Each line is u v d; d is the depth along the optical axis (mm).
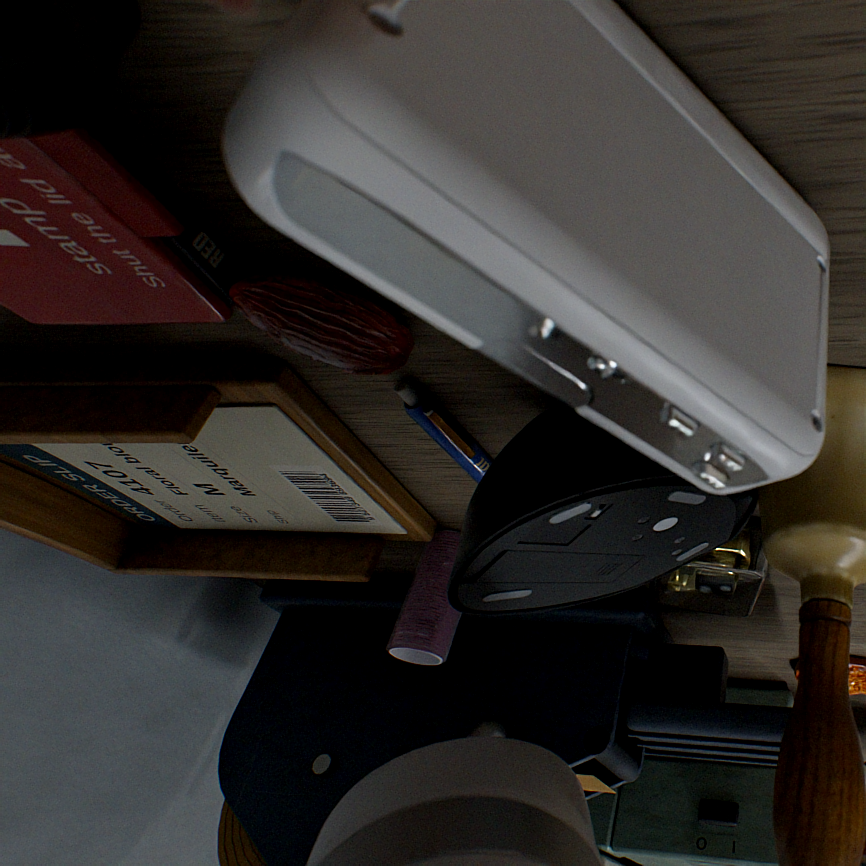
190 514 376
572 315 120
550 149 121
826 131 179
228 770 410
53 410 283
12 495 350
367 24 103
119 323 240
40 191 198
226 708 499
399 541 410
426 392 289
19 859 407
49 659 402
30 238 212
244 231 229
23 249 217
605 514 231
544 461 231
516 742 226
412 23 109
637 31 155
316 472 324
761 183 173
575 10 141
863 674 483
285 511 361
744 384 140
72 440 277
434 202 106
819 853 191
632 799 508
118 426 272
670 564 286
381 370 245
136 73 190
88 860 432
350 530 371
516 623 434
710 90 174
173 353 286
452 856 154
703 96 167
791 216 178
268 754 412
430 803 171
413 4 110
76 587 410
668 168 145
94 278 223
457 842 158
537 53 128
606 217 126
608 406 140
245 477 336
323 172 102
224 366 284
